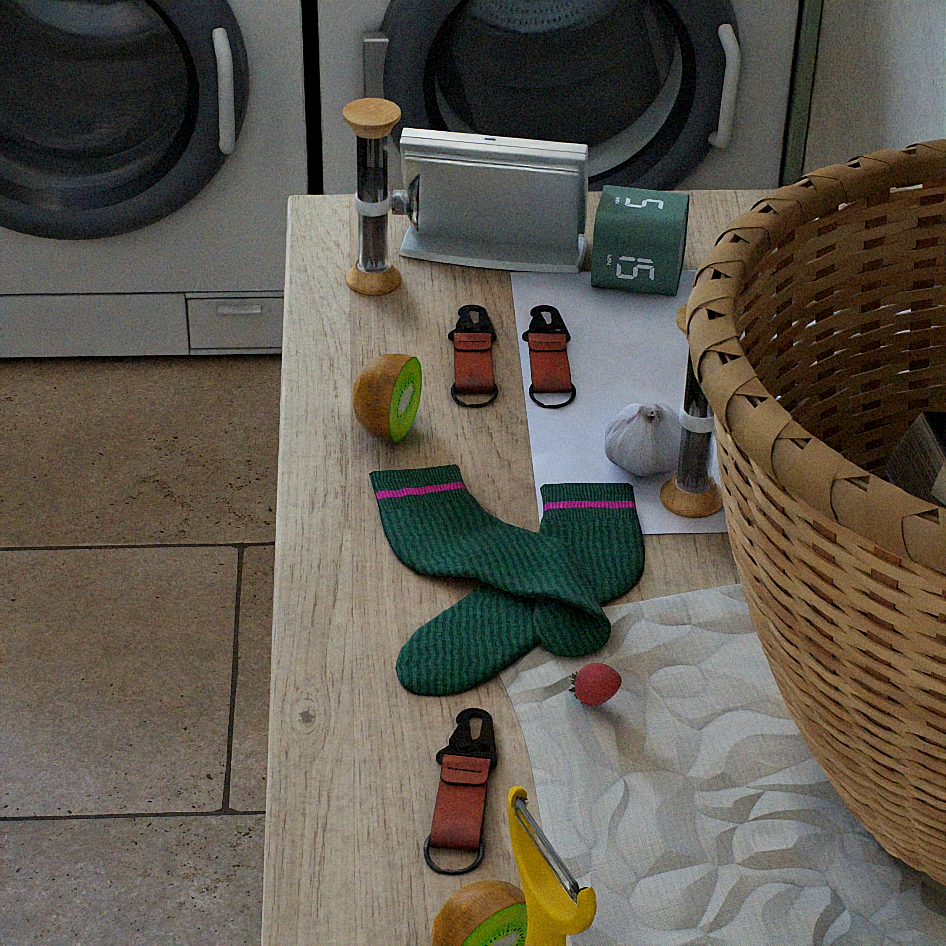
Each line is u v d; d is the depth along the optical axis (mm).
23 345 2960
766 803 1136
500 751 1164
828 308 1130
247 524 2717
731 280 1006
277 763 1155
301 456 1370
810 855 1108
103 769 2375
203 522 2719
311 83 3150
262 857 2277
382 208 1487
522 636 1230
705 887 1090
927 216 1132
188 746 2405
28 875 2252
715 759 1161
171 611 2584
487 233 1561
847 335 1146
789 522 938
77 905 2221
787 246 1082
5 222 2787
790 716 1188
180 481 2785
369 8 2681
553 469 1362
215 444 2849
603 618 1227
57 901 2225
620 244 1493
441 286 1529
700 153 2777
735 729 1180
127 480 2785
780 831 1121
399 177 2828
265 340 2973
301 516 1322
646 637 1238
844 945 1061
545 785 1144
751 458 924
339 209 1611
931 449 1113
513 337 1480
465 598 1257
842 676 970
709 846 1112
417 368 1380
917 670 926
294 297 1515
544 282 1534
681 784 1146
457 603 1253
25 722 2431
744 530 988
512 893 1016
